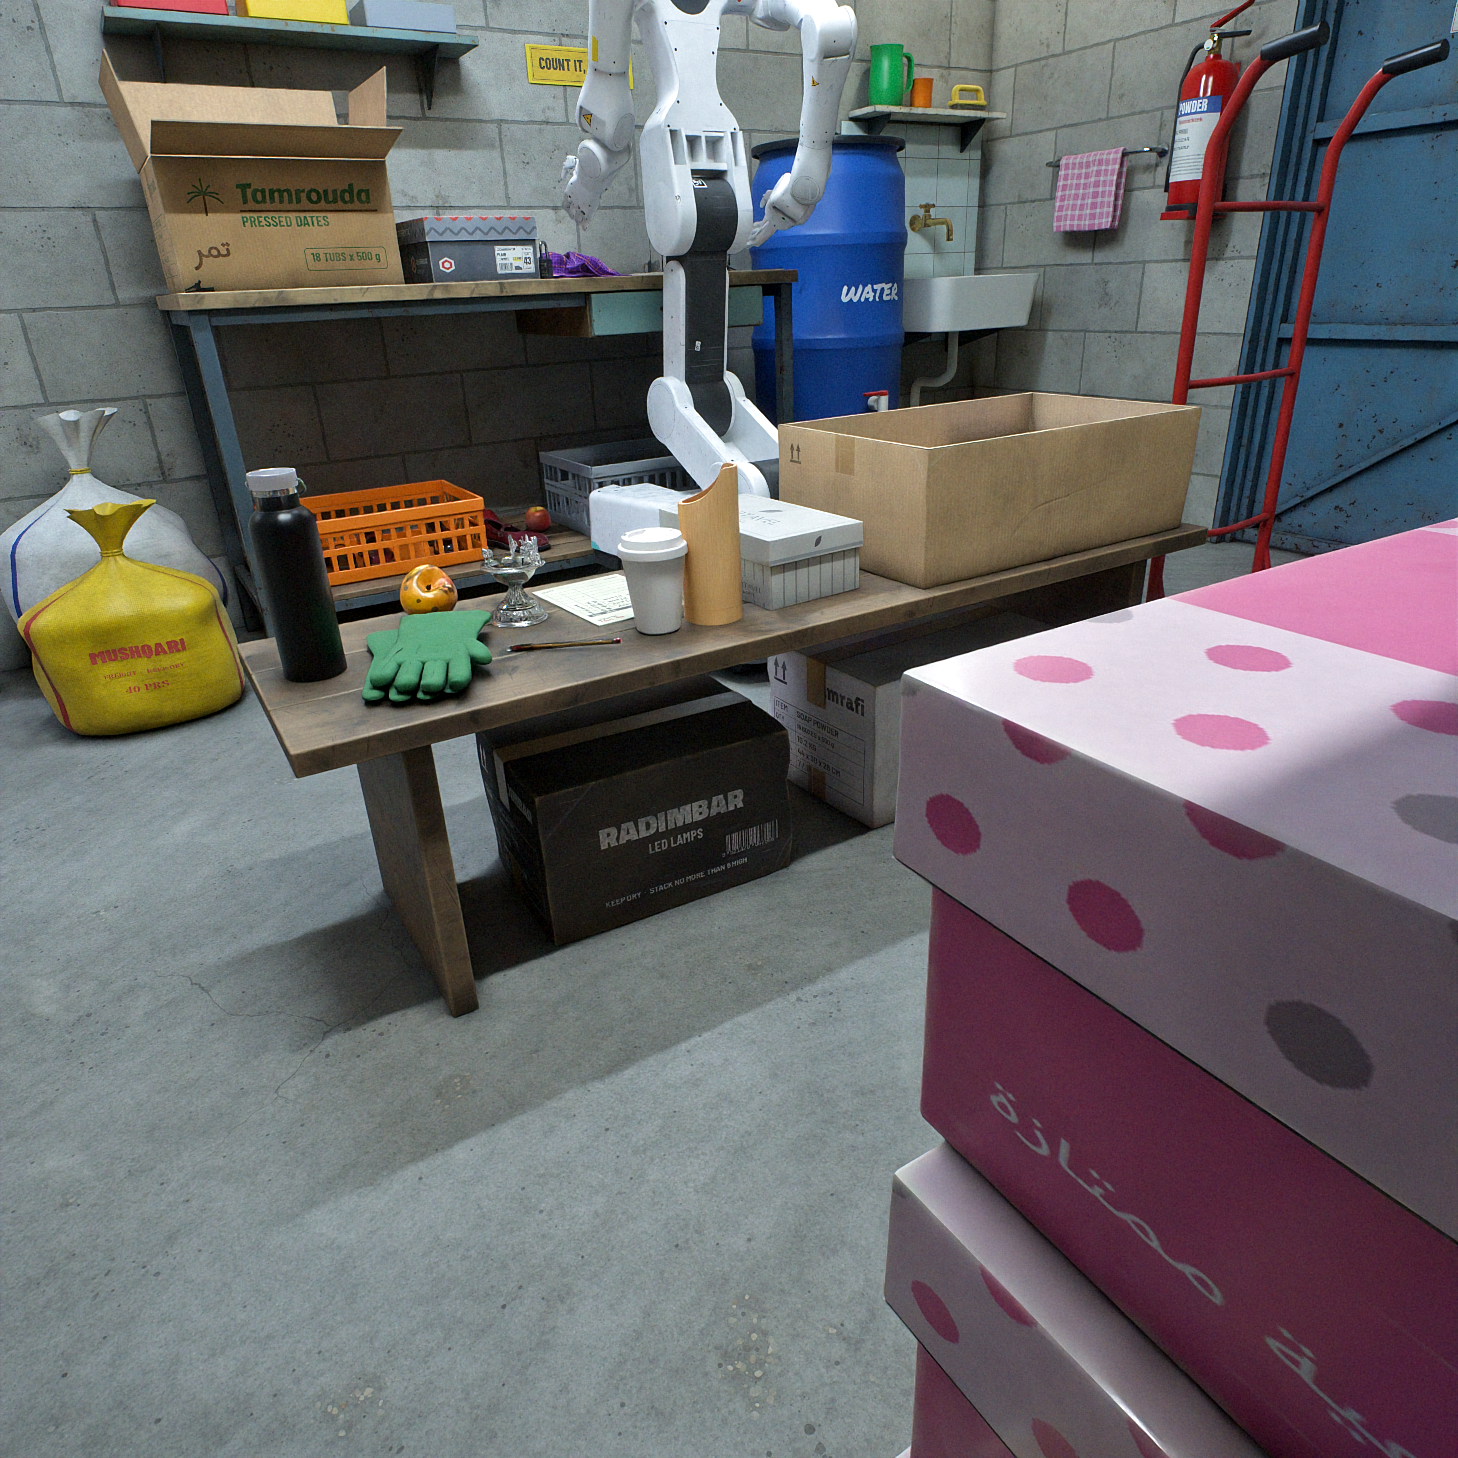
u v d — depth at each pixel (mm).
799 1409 803
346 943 1407
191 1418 816
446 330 2807
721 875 1475
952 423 1819
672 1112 1096
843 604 1382
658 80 2127
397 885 1388
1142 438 1568
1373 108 2608
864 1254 928
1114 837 101
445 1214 987
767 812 1477
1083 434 1494
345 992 1308
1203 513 3200
